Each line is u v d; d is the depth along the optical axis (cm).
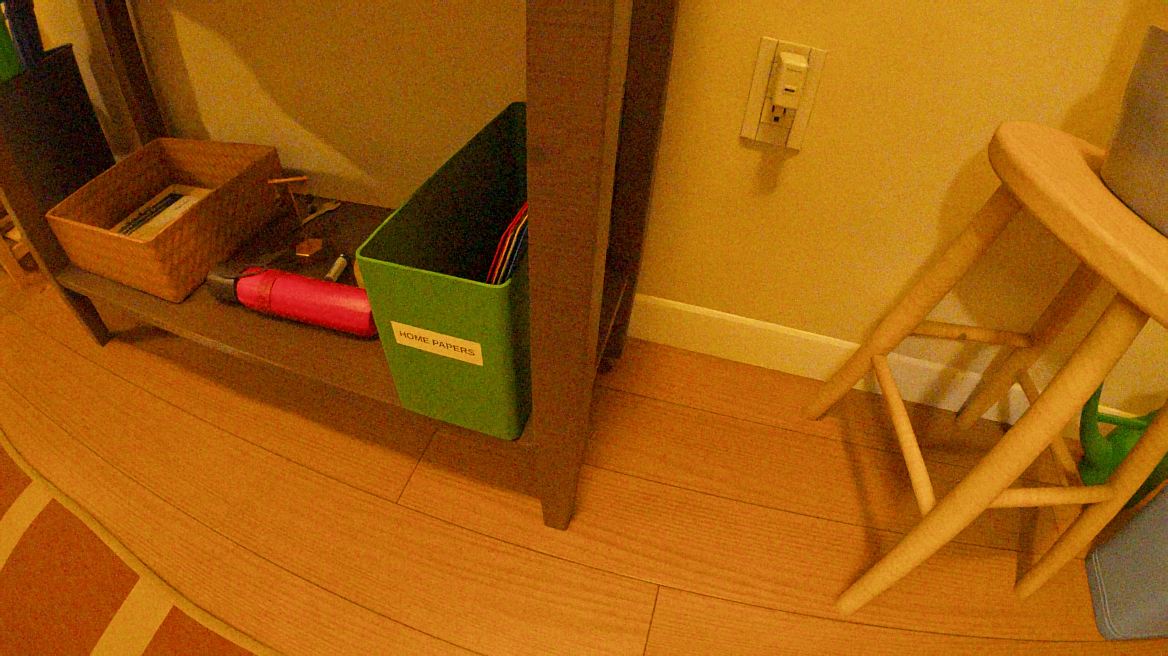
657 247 67.4
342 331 52.6
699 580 51.9
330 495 57.2
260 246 64.8
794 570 52.5
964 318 59.2
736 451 64.3
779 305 67.6
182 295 55.6
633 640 47.2
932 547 38.6
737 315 71.0
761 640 46.8
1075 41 33.7
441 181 44.4
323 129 69.0
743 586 51.3
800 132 50.9
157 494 54.1
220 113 71.8
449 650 45.6
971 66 40.2
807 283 63.9
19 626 36.7
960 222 51.3
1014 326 57.1
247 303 52.8
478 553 53.5
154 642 40.5
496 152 54.9
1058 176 27.3
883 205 53.6
